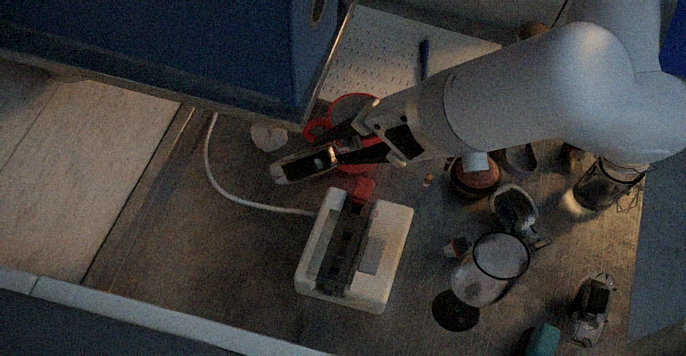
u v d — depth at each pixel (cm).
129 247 76.4
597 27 40.0
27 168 55.1
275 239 82.0
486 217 84.8
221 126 89.8
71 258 67.8
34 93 52.9
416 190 86.3
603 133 42.0
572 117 39.5
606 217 85.5
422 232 83.3
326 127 81.6
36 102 53.5
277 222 83.1
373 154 60.7
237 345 34.1
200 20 32.1
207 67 35.8
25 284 35.3
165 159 79.0
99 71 37.4
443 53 95.9
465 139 46.4
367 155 61.6
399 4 103.2
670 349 105.5
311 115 91.3
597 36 39.6
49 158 57.9
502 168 87.4
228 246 81.2
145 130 75.4
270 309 77.6
